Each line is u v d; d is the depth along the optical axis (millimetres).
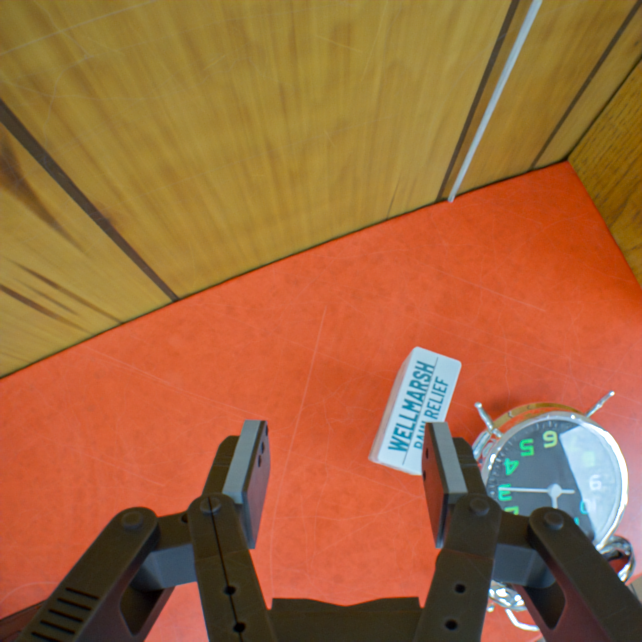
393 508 339
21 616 249
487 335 374
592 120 367
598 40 262
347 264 373
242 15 158
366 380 356
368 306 368
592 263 399
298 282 366
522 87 283
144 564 109
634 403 377
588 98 329
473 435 356
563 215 406
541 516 122
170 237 276
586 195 413
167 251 288
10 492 307
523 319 380
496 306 380
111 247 255
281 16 166
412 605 99
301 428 343
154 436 329
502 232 395
